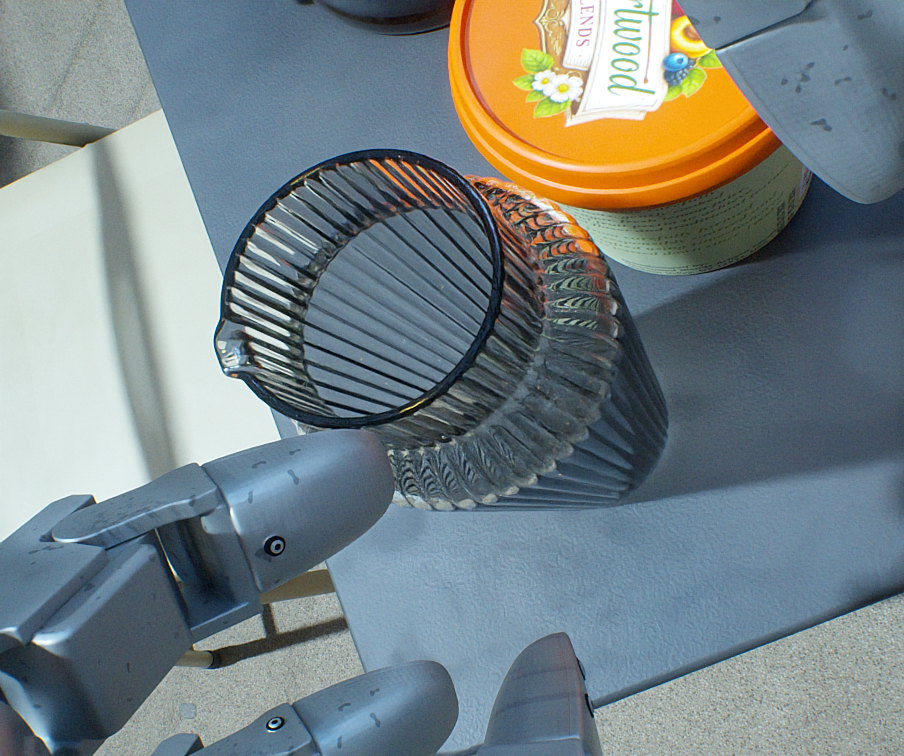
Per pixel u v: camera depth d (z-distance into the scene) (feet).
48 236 2.825
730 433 1.174
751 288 1.200
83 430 2.642
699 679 3.335
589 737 0.446
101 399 2.642
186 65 1.586
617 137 0.900
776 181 1.014
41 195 2.856
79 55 4.930
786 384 1.163
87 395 2.661
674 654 1.146
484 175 1.358
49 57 5.001
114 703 0.464
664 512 1.183
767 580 1.127
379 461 0.586
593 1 0.936
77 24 4.978
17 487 2.673
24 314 2.798
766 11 0.368
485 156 0.979
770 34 0.378
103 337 2.682
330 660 3.814
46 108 4.936
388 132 1.427
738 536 1.148
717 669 3.321
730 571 1.143
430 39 1.433
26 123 2.758
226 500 0.534
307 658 3.849
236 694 3.924
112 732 0.465
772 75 0.391
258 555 0.542
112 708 0.463
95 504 0.538
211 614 0.551
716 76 0.878
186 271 2.629
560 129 0.921
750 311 1.195
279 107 1.504
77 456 2.632
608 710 3.417
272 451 0.568
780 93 0.395
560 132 0.921
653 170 0.877
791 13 0.362
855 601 1.093
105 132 2.905
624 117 0.901
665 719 3.347
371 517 0.585
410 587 1.276
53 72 4.970
